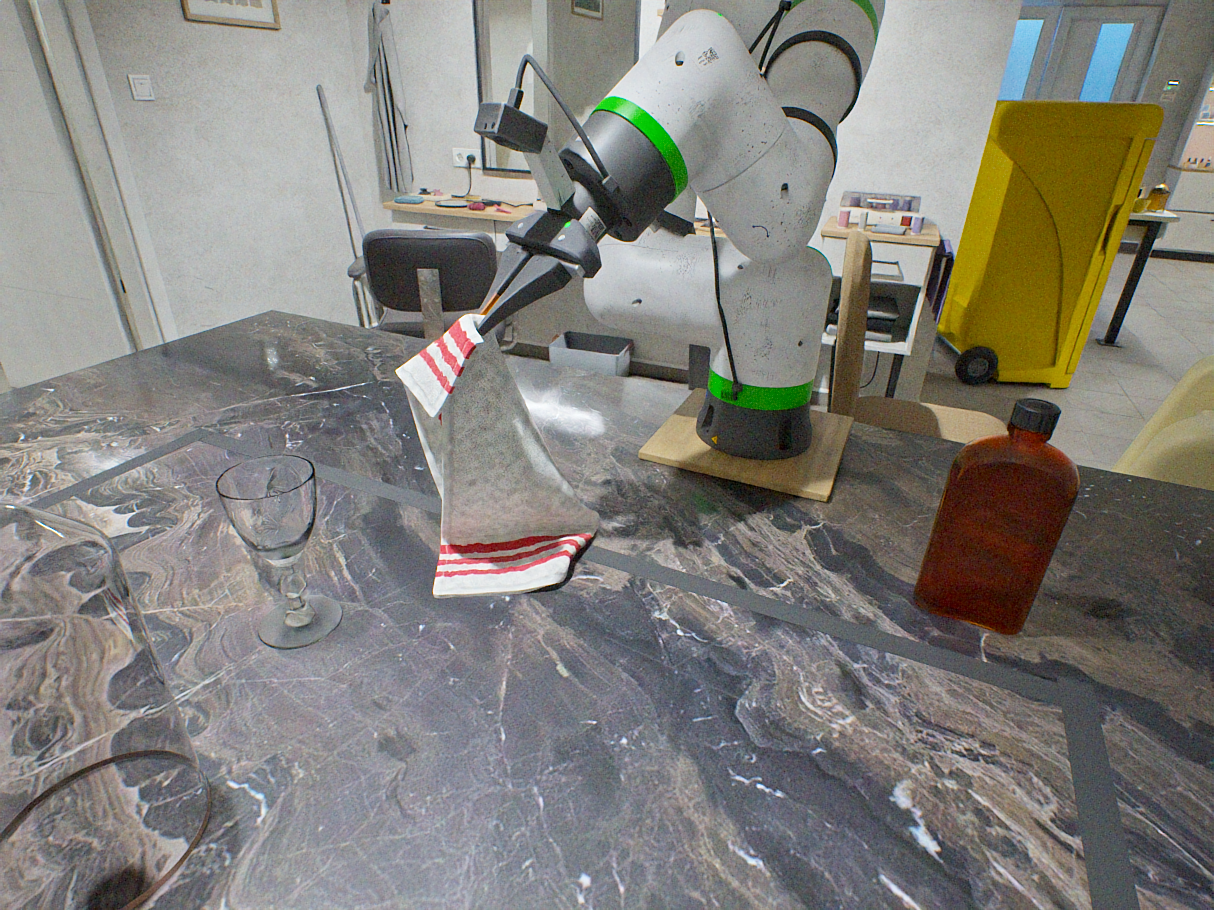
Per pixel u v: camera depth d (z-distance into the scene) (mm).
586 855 430
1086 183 3073
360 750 493
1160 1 6198
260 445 896
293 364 1152
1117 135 2963
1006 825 455
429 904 402
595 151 539
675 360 3440
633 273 842
